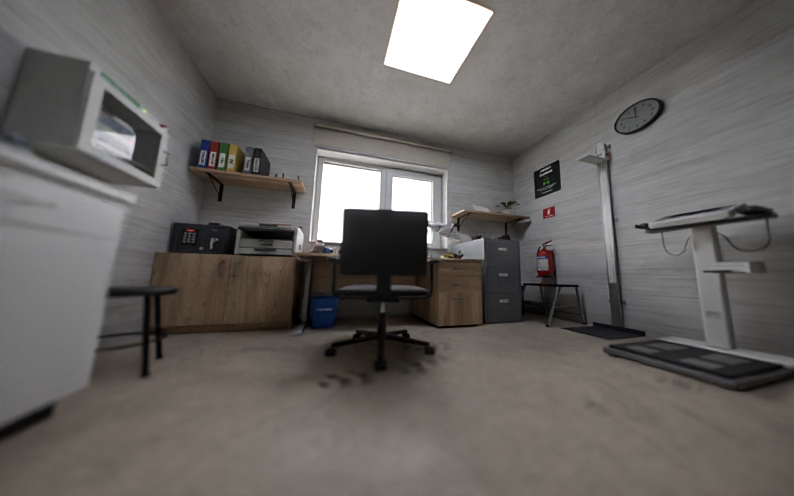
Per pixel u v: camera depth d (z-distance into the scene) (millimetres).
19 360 538
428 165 2756
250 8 1436
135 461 509
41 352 578
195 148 1894
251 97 2164
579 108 2238
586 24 1497
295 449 551
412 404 751
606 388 882
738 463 530
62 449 540
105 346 1246
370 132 2598
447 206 2782
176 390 816
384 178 2752
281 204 2227
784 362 1043
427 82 1965
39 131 840
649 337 1667
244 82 1995
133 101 1101
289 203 2249
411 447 563
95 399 751
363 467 502
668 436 617
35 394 572
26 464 496
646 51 1668
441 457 533
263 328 1710
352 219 1085
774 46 1283
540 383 915
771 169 1266
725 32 1454
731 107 1411
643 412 727
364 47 1671
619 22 1482
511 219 2834
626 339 1602
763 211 1109
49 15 919
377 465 508
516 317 2143
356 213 1087
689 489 462
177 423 639
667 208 1655
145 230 1454
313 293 2215
